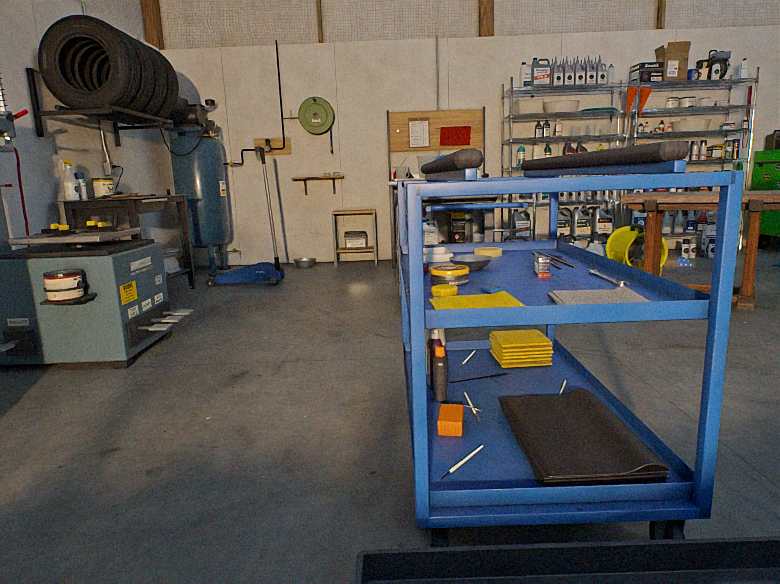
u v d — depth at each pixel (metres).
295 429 2.009
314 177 5.680
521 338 2.047
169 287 4.954
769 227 5.570
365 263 5.933
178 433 2.013
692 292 1.189
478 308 1.088
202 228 5.366
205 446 1.905
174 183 5.378
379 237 6.033
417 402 1.097
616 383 2.327
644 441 1.429
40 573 1.302
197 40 5.724
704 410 1.113
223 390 2.418
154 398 2.356
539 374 1.934
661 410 2.051
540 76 5.281
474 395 1.771
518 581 1.080
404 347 2.239
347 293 4.393
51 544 1.407
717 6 5.650
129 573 1.290
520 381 1.875
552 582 1.074
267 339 3.183
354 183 5.909
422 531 1.402
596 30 5.697
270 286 4.817
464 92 5.711
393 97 5.722
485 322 1.094
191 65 5.654
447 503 1.180
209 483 1.667
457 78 5.682
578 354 2.715
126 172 4.817
